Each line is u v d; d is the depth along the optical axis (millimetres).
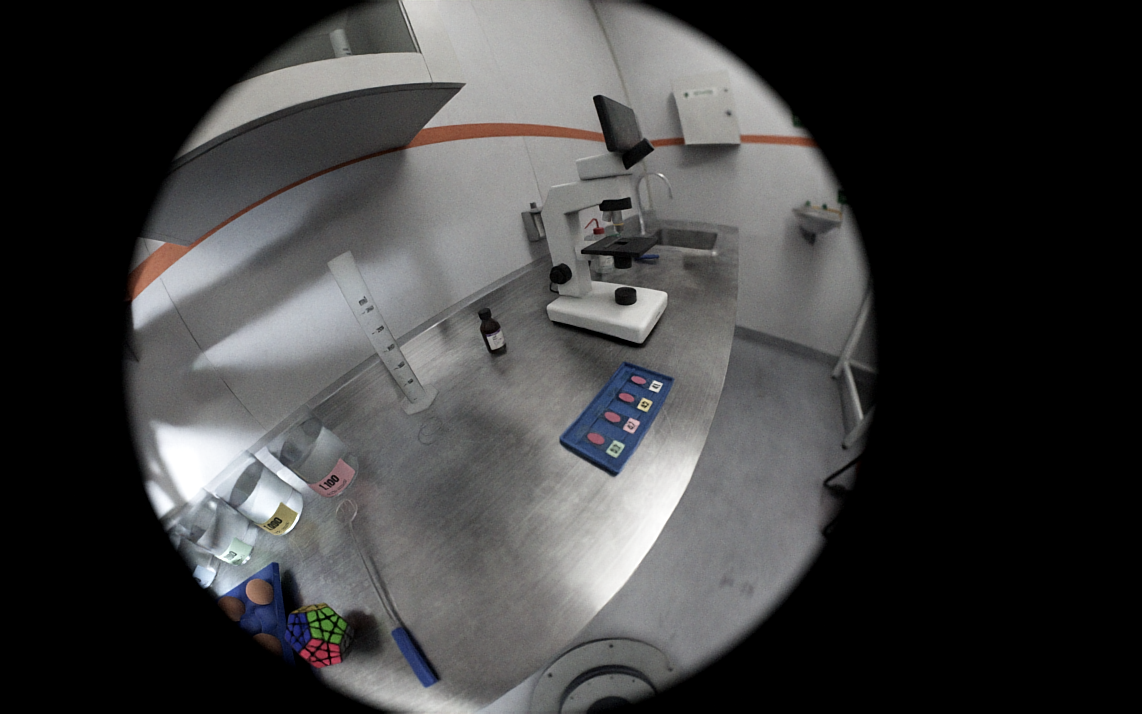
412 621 168
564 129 785
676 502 214
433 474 358
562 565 204
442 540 262
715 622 335
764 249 965
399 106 275
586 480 285
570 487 284
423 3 140
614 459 292
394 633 146
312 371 513
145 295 175
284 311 435
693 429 280
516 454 353
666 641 366
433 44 198
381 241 544
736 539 548
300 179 359
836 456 464
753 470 730
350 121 253
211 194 175
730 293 500
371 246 532
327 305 503
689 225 1175
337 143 305
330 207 434
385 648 135
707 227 1077
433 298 685
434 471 362
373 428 487
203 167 118
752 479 702
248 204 296
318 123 210
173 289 227
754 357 1228
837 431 533
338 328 536
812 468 528
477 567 223
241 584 158
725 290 518
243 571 197
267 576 183
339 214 454
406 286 624
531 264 848
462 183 624
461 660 126
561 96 716
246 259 340
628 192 378
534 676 395
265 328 411
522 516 269
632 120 293
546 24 504
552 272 557
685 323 469
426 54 203
